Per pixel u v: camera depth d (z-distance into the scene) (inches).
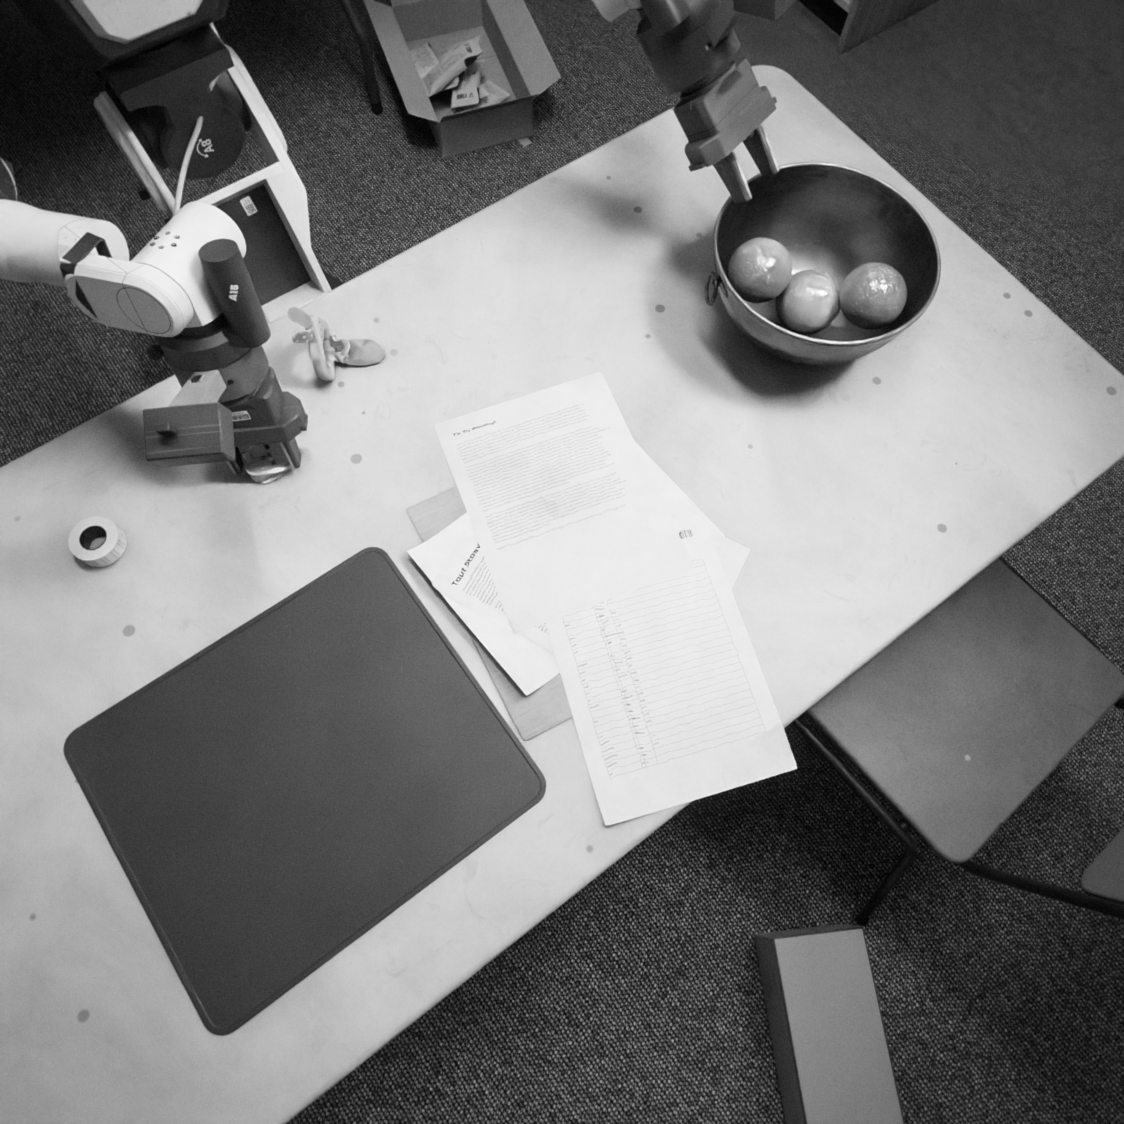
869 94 89.83
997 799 46.09
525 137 86.17
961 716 47.71
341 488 39.21
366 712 35.41
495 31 87.63
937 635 49.43
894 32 93.41
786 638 37.17
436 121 80.90
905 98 89.77
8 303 77.07
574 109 87.81
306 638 36.50
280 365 41.54
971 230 83.43
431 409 40.88
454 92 84.08
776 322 43.21
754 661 36.73
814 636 37.24
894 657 48.87
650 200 46.03
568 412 40.99
